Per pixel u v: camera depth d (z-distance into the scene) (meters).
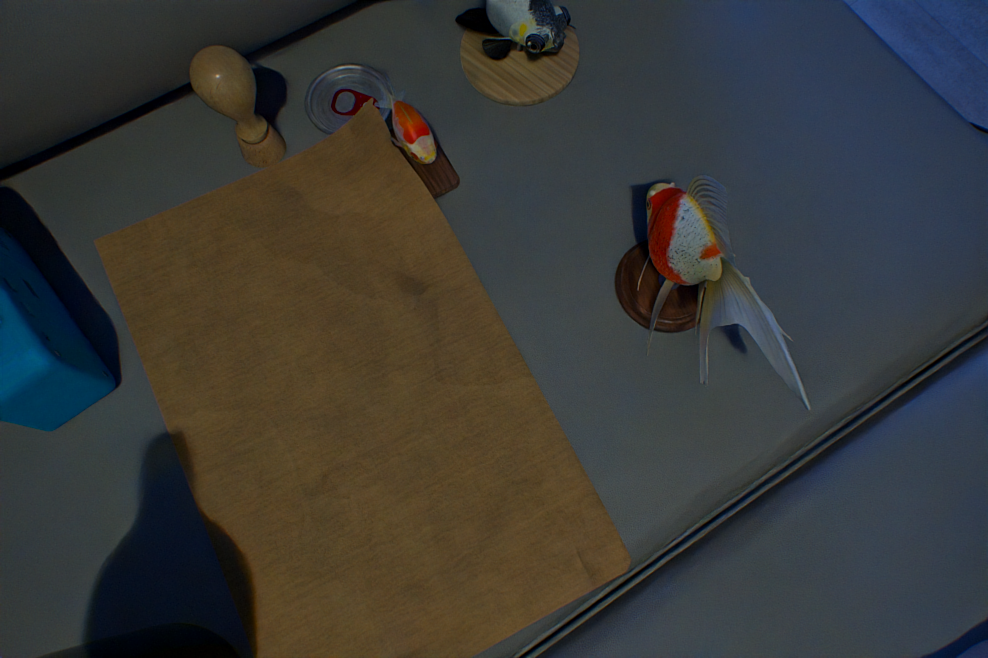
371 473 0.414
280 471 0.414
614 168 0.477
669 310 0.436
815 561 0.401
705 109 0.490
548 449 0.418
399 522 0.406
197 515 0.408
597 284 0.451
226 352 0.436
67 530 0.406
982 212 0.467
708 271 0.369
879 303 0.448
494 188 0.472
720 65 0.501
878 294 0.450
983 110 1.279
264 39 0.460
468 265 0.452
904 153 0.480
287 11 0.443
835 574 0.399
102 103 0.428
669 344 0.439
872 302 0.448
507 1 0.442
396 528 0.405
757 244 0.460
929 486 0.414
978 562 0.402
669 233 0.378
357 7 0.516
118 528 0.406
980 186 0.473
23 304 0.379
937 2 1.348
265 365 0.434
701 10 0.516
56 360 0.368
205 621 0.391
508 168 0.477
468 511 0.408
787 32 0.510
